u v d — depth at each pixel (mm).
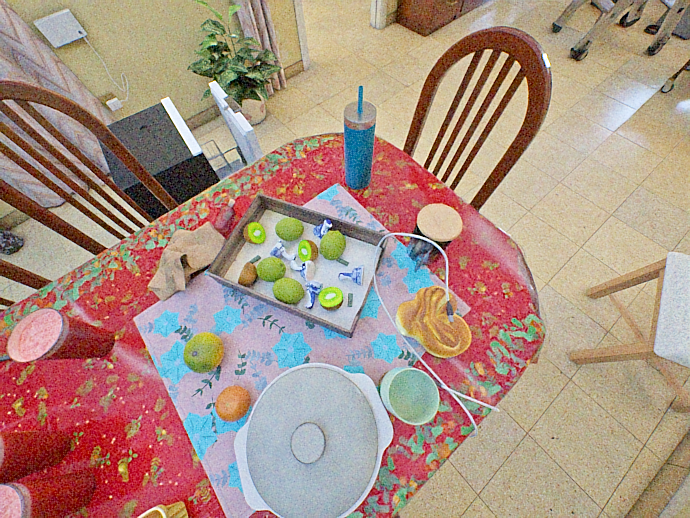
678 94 1935
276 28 1891
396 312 586
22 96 592
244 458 422
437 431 491
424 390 458
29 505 368
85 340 510
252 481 402
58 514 407
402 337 560
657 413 1128
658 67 2070
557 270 1412
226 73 1546
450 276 618
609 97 1951
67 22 1251
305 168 774
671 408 1131
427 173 746
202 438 501
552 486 1042
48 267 1549
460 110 1958
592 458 1074
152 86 1660
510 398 1174
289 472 390
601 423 1122
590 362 1149
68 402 538
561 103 1945
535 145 1785
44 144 661
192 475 479
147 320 602
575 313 1316
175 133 1144
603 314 1308
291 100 2087
